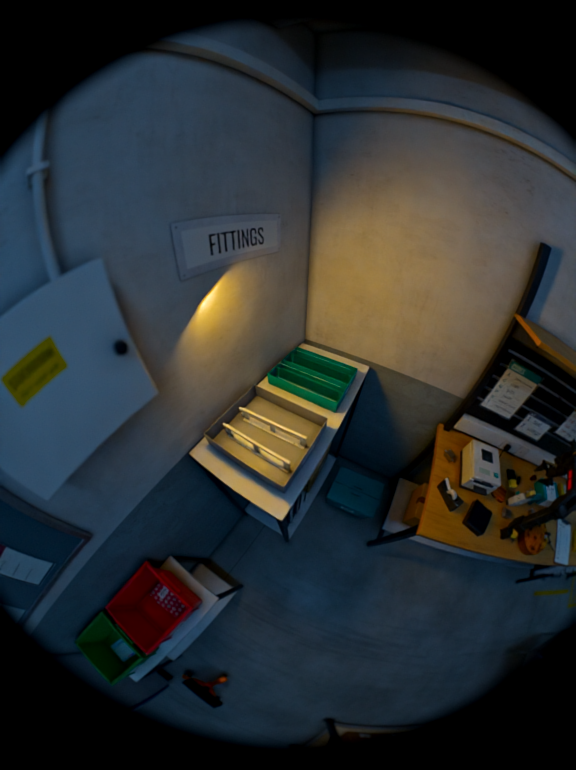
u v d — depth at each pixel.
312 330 1.208
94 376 0.258
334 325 1.110
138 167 0.202
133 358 0.321
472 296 0.641
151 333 0.436
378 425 1.383
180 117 0.173
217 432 0.755
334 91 0.300
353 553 1.238
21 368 0.132
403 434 1.305
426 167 0.424
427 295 0.757
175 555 0.789
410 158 0.428
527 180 0.205
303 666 0.547
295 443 0.743
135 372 0.334
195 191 0.345
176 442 0.635
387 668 0.444
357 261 0.834
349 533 1.361
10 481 0.136
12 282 0.108
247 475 0.653
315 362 1.011
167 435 0.590
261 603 0.947
